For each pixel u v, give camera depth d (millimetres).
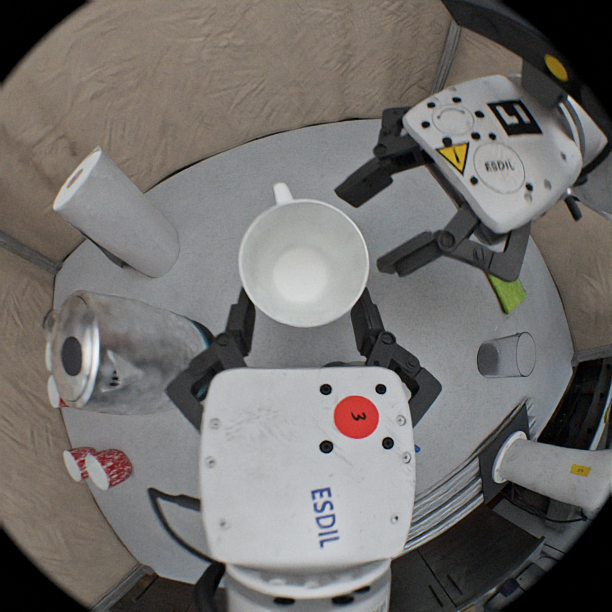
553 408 235
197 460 296
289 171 458
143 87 213
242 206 433
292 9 131
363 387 91
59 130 146
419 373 109
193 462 295
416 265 110
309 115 491
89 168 148
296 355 343
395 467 63
